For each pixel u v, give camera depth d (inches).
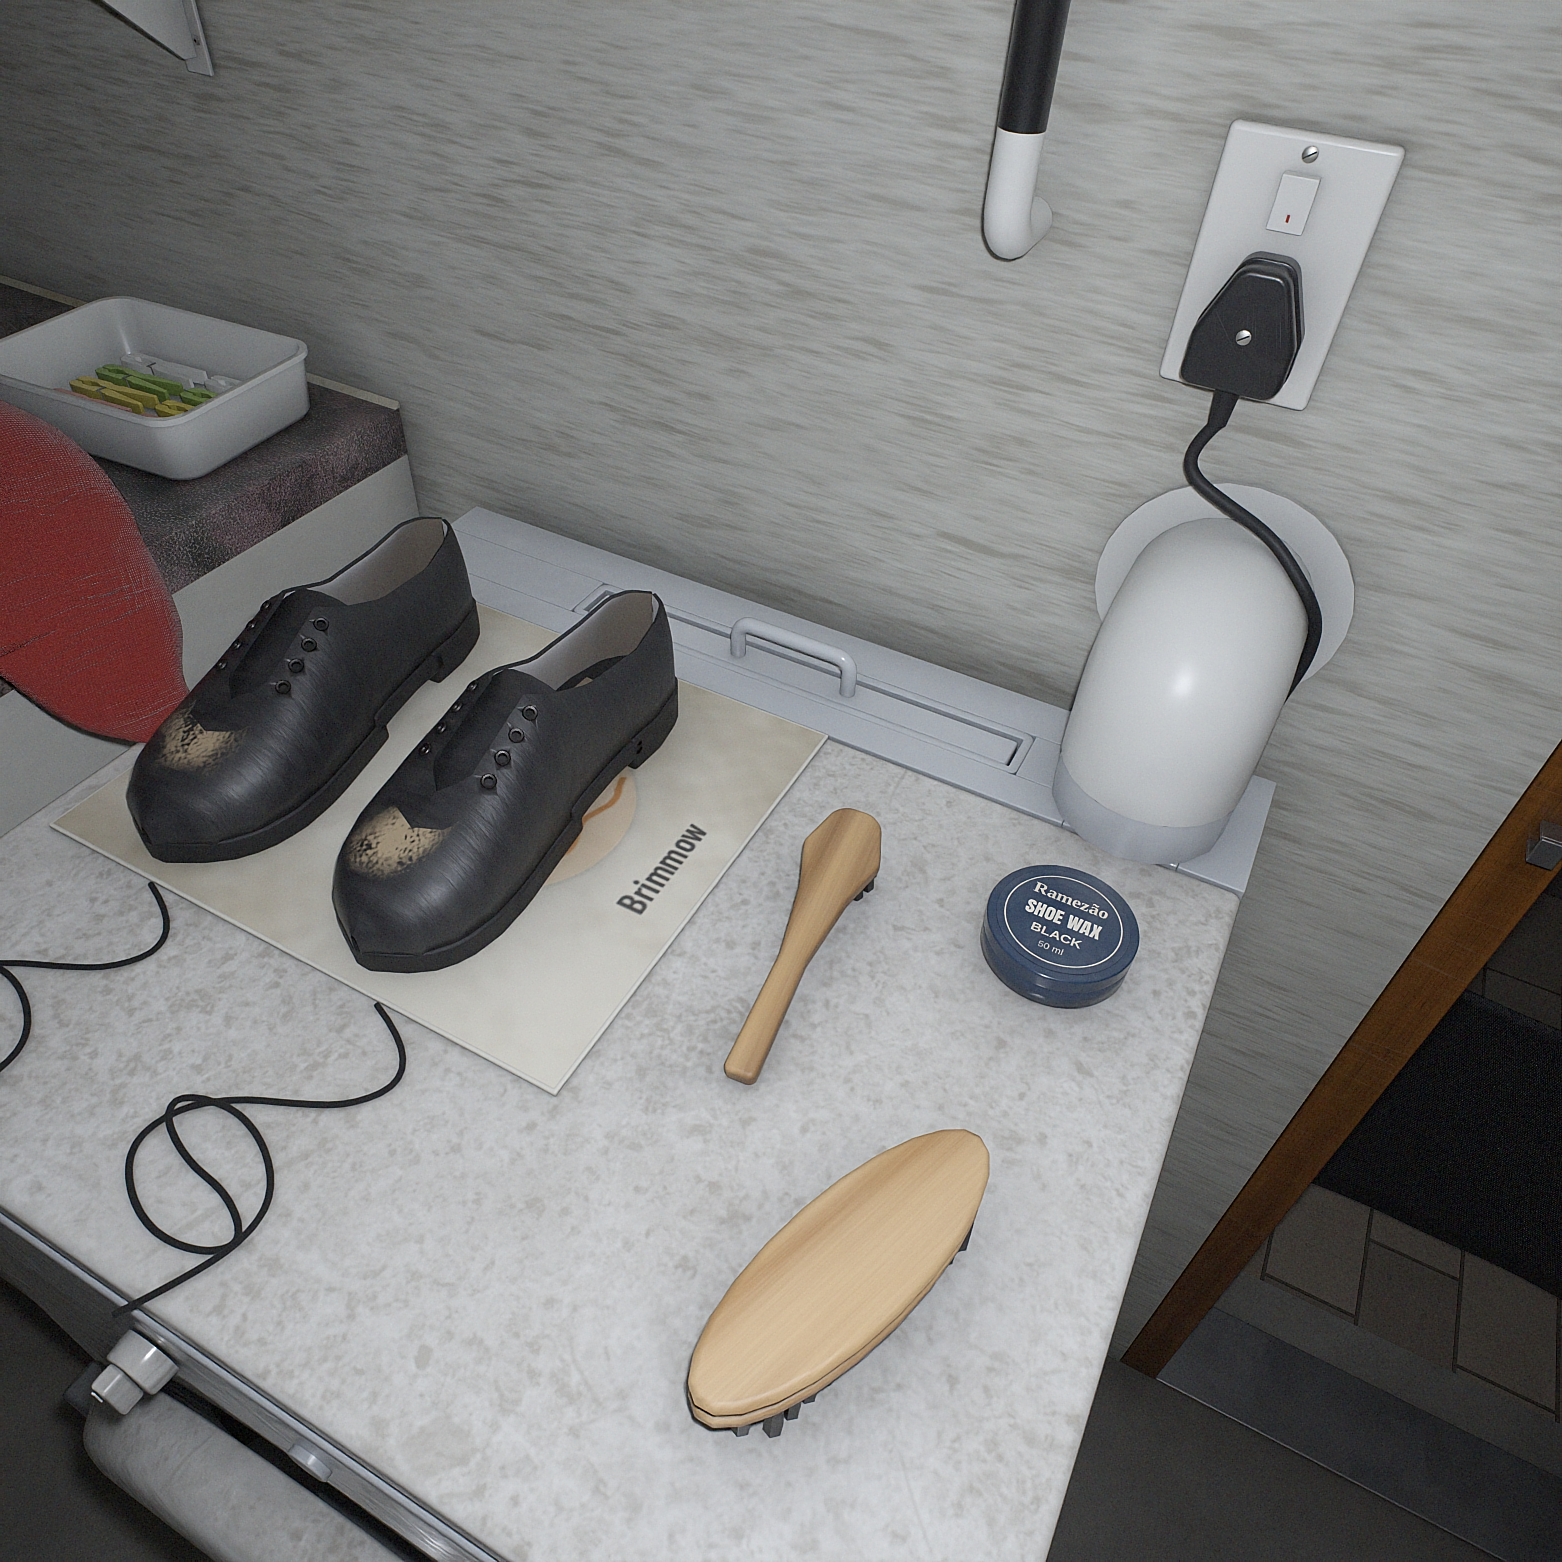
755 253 25.58
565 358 29.95
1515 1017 62.92
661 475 30.83
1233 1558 43.79
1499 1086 59.63
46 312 37.61
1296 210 19.76
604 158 25.91
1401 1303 51.23
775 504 29.60
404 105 27.57
